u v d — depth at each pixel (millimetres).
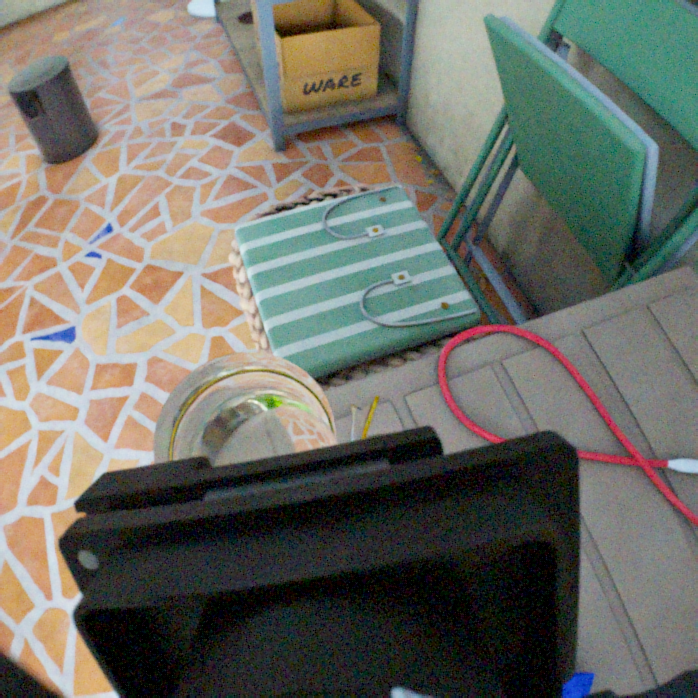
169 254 1224
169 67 1730
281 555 73
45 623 777
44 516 887
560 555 67
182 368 1063
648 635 325
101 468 946
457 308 674
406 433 104
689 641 319
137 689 75
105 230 1270
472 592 88
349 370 670
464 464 83
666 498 384
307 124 1375
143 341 1096
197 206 1312
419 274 701
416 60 1268
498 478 83
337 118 1394
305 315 662
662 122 606
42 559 841
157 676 84
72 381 1041
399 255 718
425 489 83
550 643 74
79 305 1146
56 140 1349
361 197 777
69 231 1272
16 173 1422
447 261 716
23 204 1341
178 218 1288
